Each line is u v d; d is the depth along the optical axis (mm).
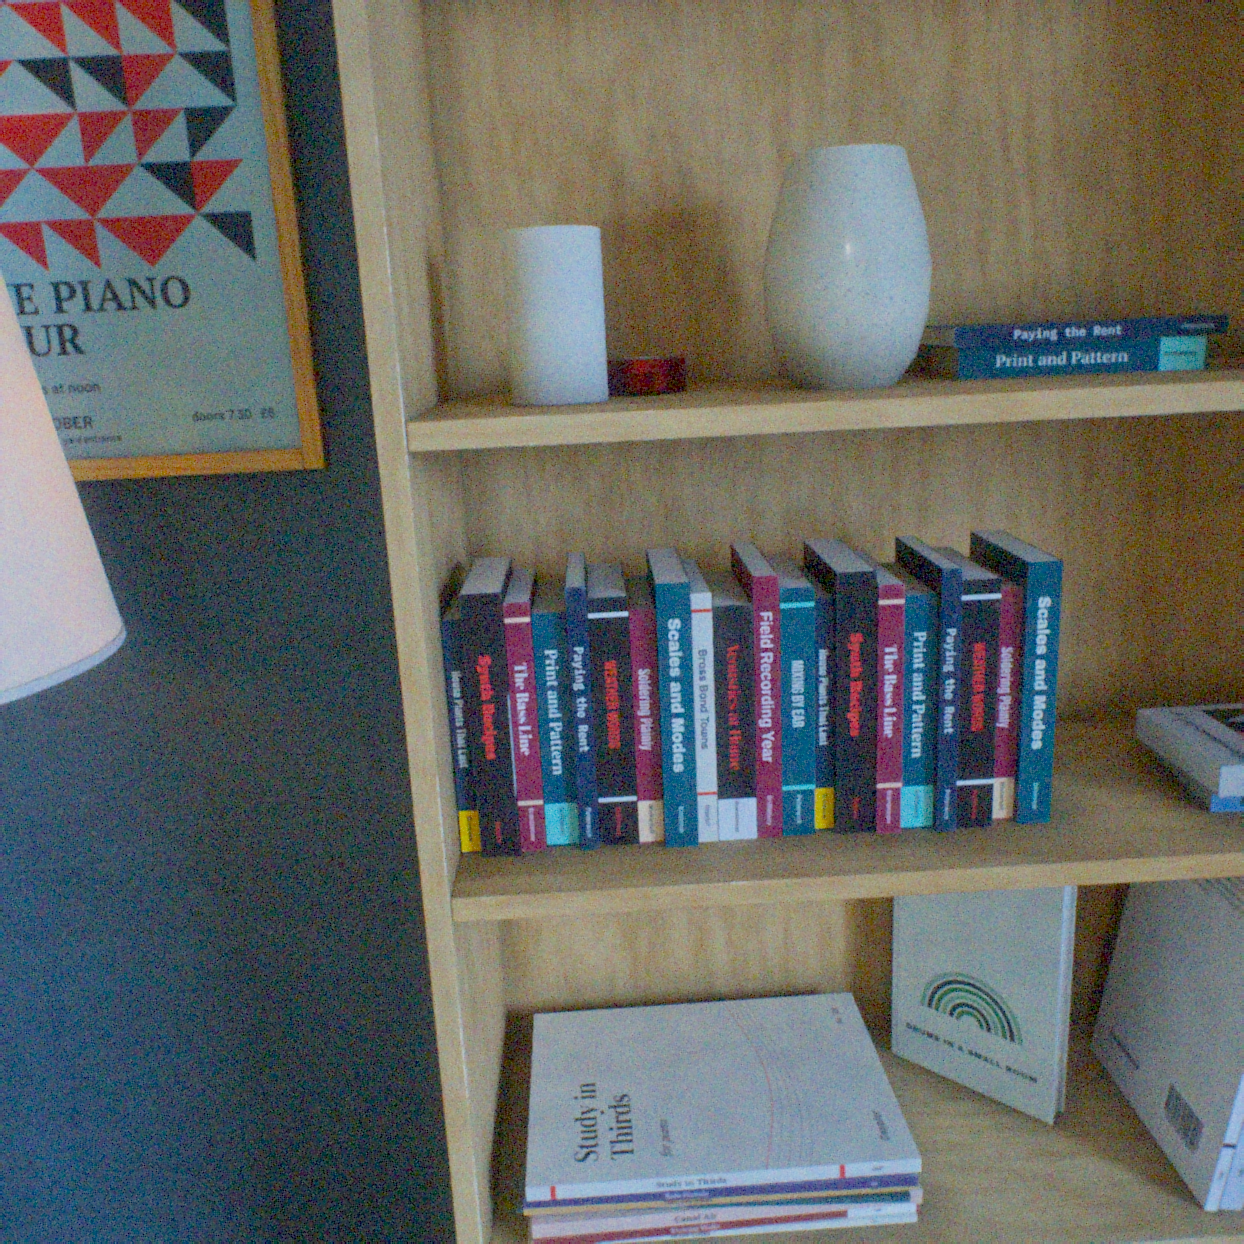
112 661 1056
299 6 924
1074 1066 1078
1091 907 1125
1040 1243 877
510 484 1001
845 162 769
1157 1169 946
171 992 1144
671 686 810
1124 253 969
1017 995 998
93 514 1022
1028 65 929
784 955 1127
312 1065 1170
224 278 965
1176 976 970
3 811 1090
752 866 807
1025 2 917
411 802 1101
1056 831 838
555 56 916
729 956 1125
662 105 927
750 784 839
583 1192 881
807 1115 942
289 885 1119
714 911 1112
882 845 829
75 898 1115
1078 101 937
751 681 819
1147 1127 991
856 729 830
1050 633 816
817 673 826
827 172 773
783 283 798
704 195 946
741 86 926
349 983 1148
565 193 942
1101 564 1037
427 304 829
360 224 667
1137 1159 958
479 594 789
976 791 843
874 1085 974
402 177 743
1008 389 732
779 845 837
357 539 1035
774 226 808
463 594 789
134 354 978
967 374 855
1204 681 1069
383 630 1058
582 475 1001
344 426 1010
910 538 907
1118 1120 1004
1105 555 1035
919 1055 1087
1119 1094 1037
